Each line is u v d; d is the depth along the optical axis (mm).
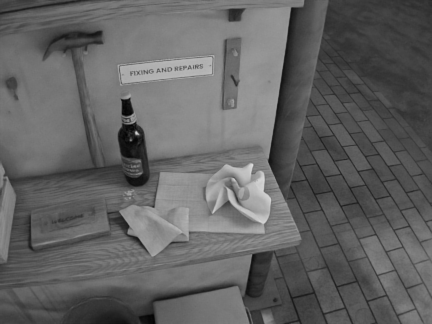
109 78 776
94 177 908
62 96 776
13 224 793
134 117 778
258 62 834
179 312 1392
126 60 758
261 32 784
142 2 571
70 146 870
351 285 1677
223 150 993
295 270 1733
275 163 1070
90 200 831
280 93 926
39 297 1288
